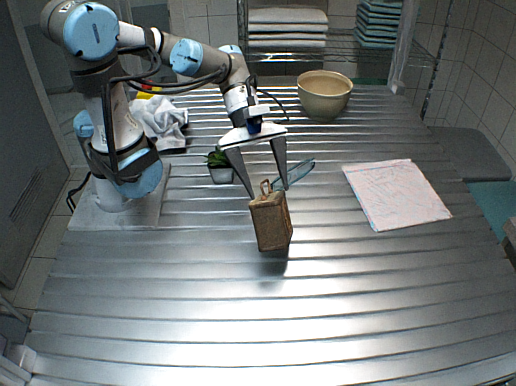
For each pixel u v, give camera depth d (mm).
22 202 1628
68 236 648
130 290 560
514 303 509
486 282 550
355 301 543
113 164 474
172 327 512
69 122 2726
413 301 536
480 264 581
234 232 660
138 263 618
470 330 484
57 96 3139
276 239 517
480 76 1534
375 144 873
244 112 542
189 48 504
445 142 1384
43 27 415
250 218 687
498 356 451
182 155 847
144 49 536
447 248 623
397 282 566
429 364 450
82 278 588
